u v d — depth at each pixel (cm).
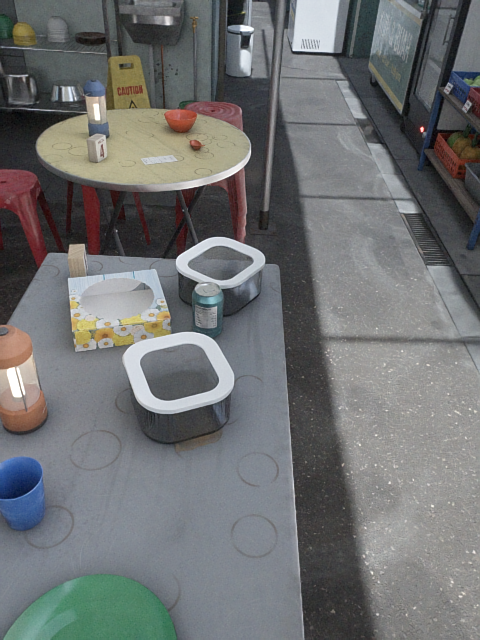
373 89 558.7
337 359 230.4
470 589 156.1
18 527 82.3
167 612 72.7
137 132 220.2
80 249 132.8
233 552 81.9
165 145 210.6
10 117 444.5
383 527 169.8
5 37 401.6
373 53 544.4
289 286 272.1
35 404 95.8
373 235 317.0
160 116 236.8
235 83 555.6
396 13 472.6
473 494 180.8
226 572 79.5
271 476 92.8
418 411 208.9
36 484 85.2
